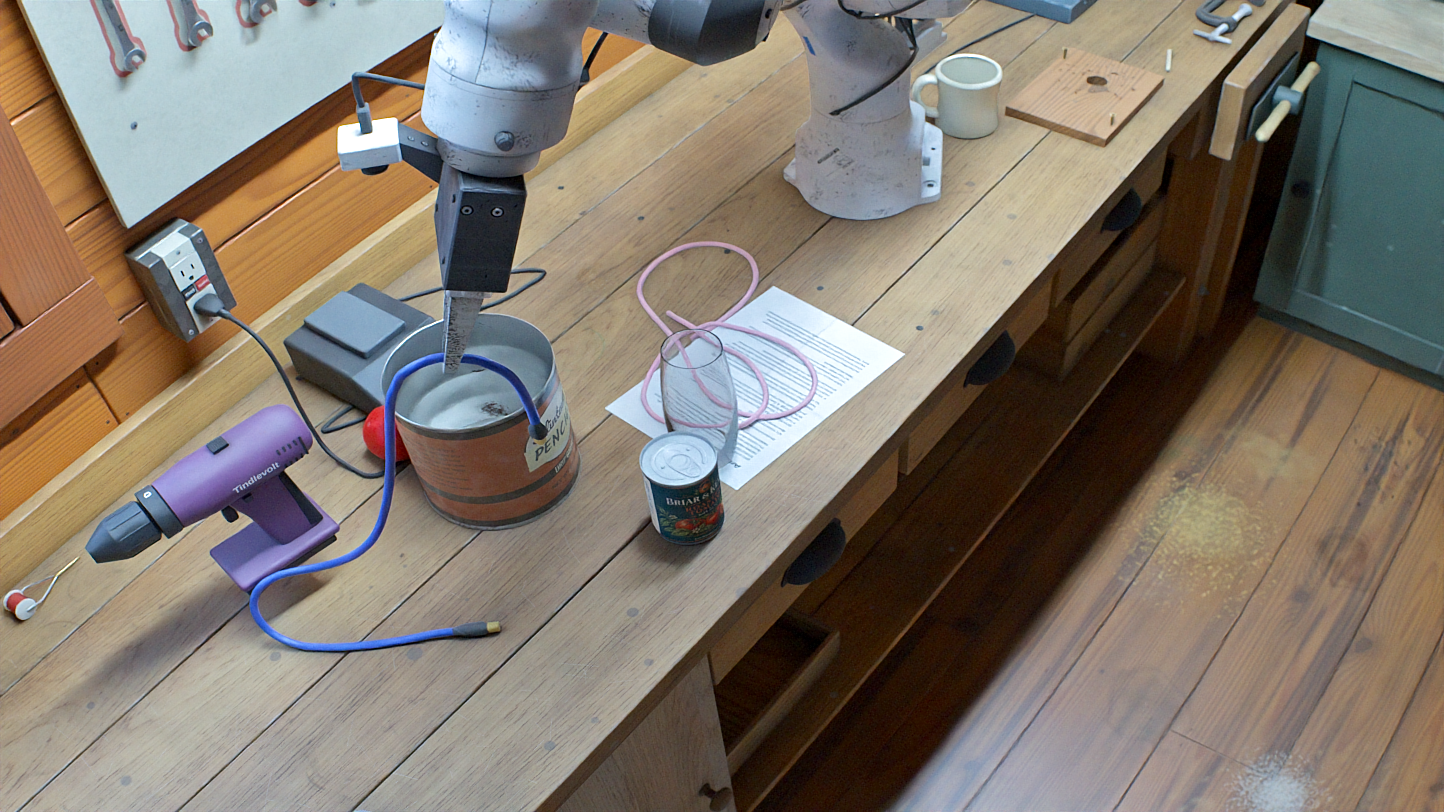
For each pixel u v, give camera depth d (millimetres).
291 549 1189
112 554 1051
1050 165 1635
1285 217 2396
